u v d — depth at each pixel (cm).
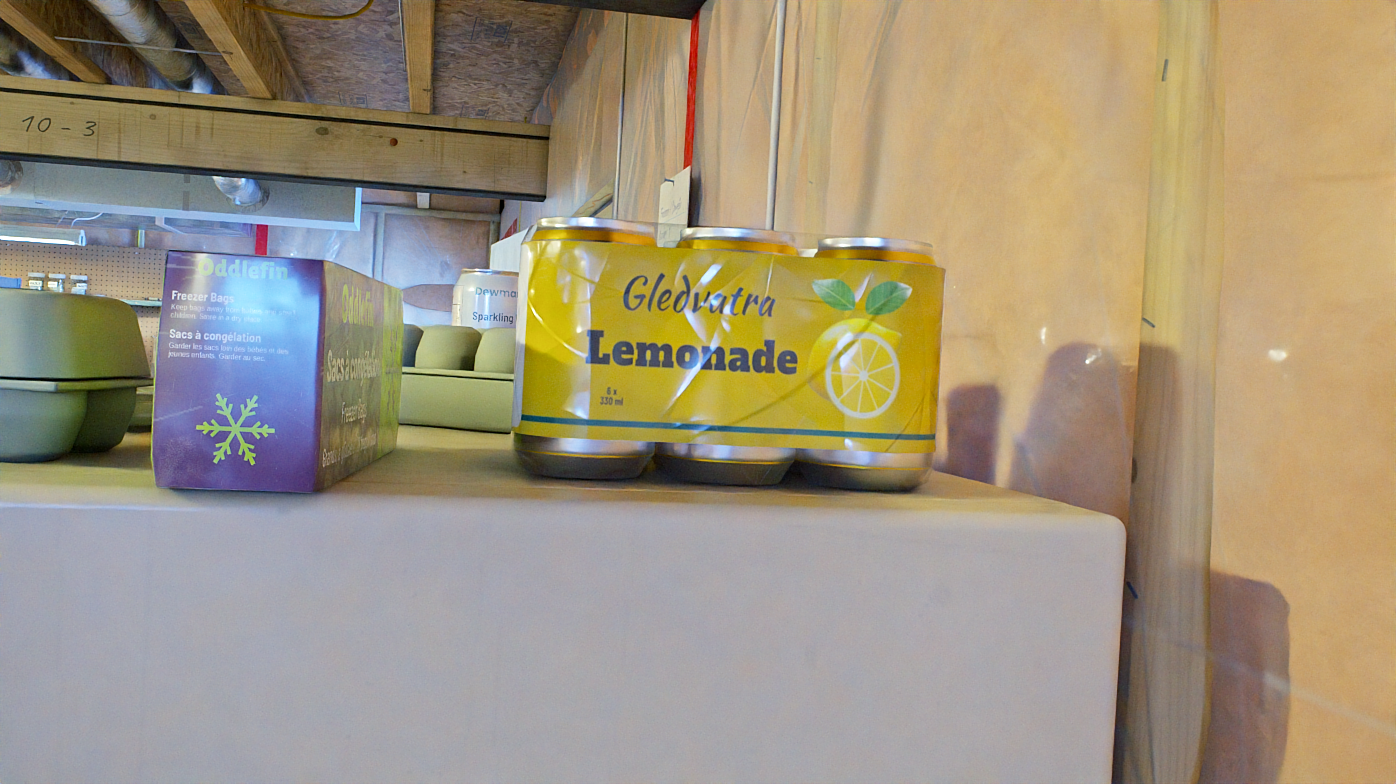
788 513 49.0
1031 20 77.9
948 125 89.9
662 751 48.0
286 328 43.9
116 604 43.8
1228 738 58.8
